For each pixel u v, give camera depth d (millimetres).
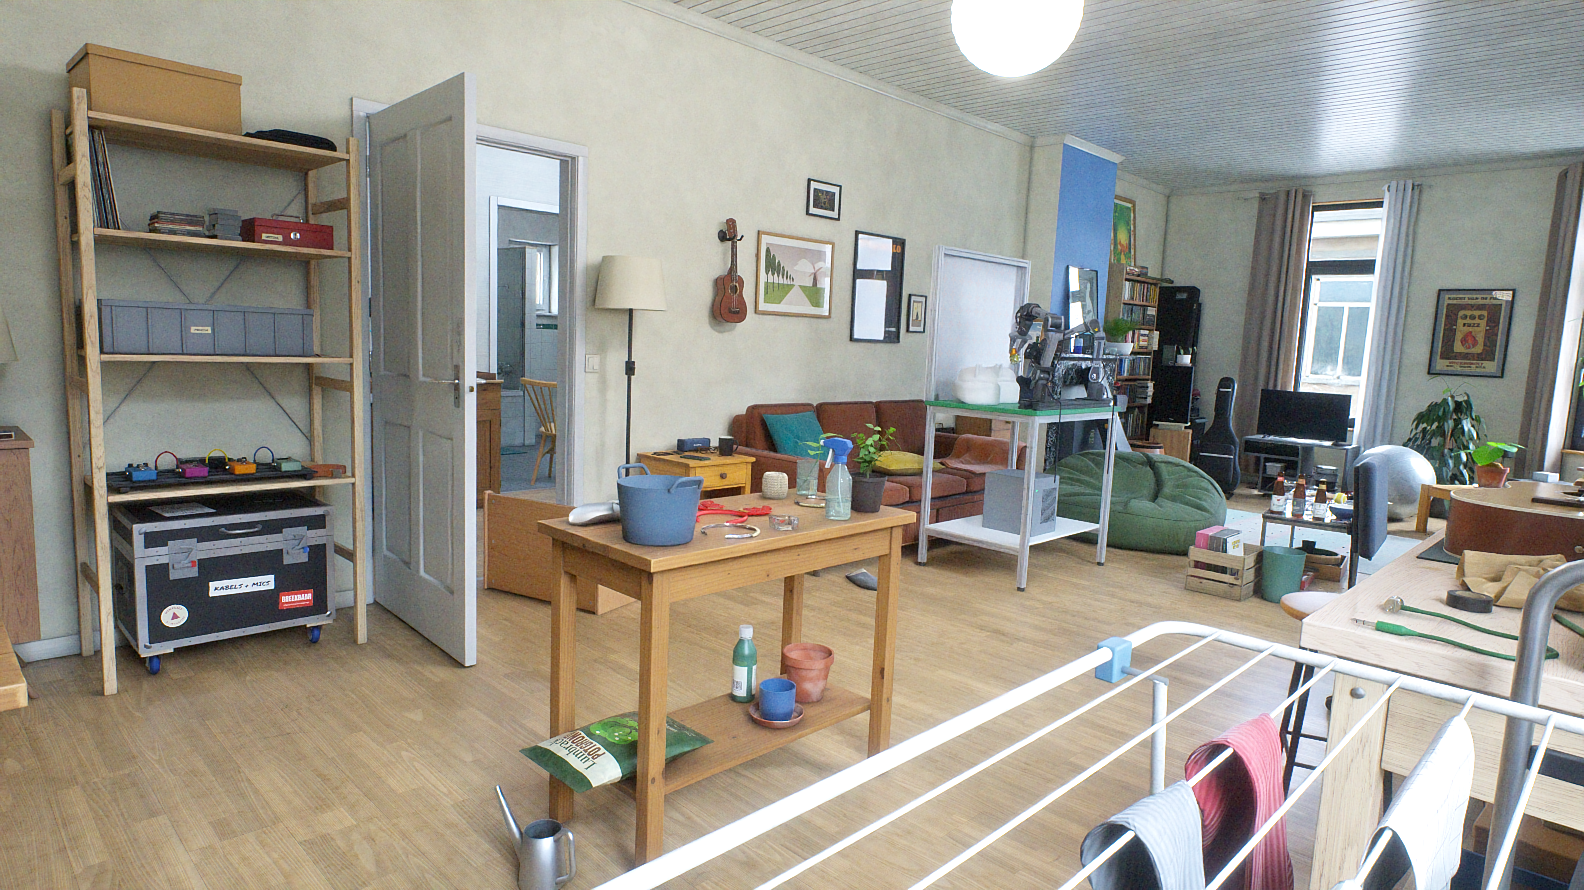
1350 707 1185
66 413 3075
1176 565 5225
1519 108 5765
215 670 3074
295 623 3243
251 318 3026
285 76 3424
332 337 3652
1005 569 4953
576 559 2090
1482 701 832
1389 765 1173
